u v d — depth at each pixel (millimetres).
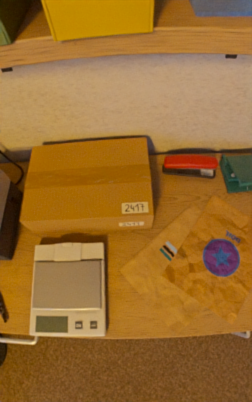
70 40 159
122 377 1004
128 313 482
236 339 1046
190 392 958
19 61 171
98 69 431
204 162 570
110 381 998
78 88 472
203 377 983
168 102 511
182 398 950
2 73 425
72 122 565
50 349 1072
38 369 1031
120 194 509
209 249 531
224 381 969
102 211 493
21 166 667
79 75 442
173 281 505
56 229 544
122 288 507
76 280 490
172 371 1004
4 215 521
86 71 435
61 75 440
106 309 488
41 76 439
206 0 163
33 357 1056
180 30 153
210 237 544
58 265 505
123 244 551
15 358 1056
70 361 1045
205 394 951
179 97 497
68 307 465
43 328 453
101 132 602
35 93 477
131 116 551
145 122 570
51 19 136
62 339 1093
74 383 999
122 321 476
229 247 530
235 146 654
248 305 472
